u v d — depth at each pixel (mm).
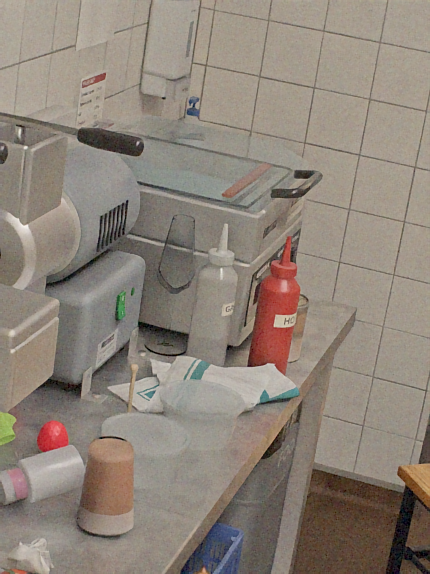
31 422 2063
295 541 2890
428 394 3736
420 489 3118
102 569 1710
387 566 3289
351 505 3866
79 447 2010
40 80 2748
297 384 2344
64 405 2135
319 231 3699
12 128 2032
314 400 2781
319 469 3900
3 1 2499
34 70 2707
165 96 3309
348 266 3702
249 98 3653
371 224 3649
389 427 3799
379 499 3872
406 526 3235
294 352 2425
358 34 3514
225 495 1964
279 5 3556
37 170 1936
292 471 2843
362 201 3638
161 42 3256
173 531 1823
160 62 3271
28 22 2625
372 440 3826
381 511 3857
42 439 1951
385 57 3509
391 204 3616
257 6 3574
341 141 3609
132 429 2085
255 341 2330
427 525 3817
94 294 2139
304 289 3760
